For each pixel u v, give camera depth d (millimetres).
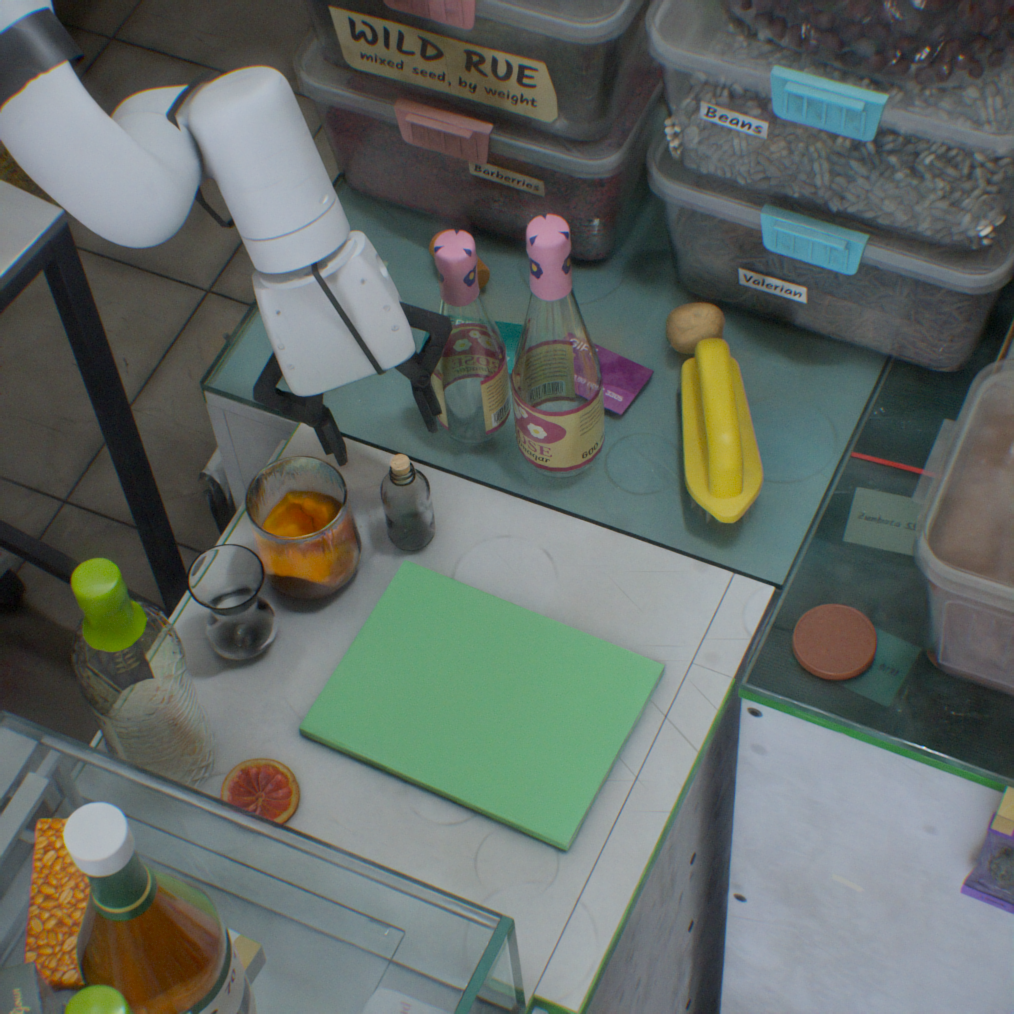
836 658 1661
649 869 1591
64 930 1396
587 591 1719
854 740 1684
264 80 1491
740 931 2081
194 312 3109
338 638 1709
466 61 1746
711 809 1919
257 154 1493
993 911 1814
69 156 1447
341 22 1776
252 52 3391
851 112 1585
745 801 1852
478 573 1735
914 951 1945
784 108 1610
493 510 1768
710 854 2004
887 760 1687
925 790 1699
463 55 1741
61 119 1437
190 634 1720
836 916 1958
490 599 1707
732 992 2216
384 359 1608
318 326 1583
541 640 1683
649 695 1657
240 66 3375
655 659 1681
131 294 3131
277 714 1675
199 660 1706
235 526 1775
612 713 1644
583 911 1568
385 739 1643
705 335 1810
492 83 1757
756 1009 2224
